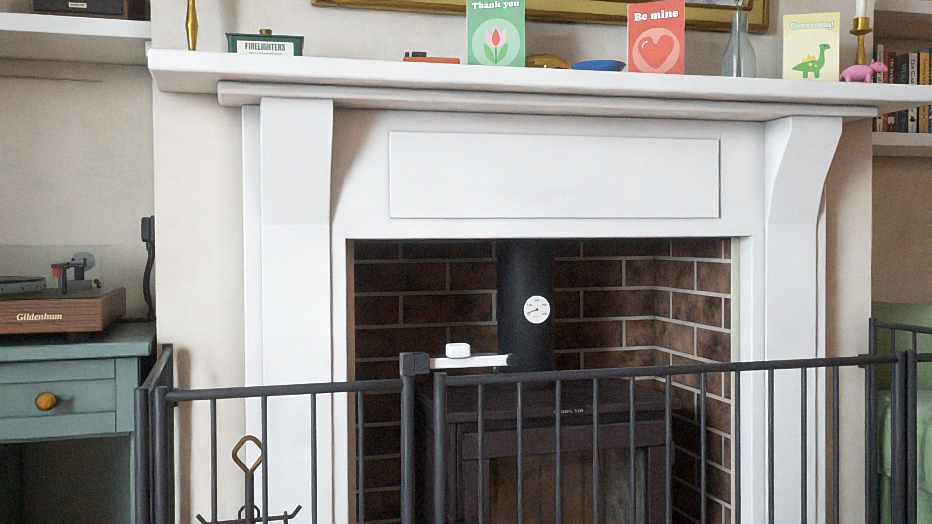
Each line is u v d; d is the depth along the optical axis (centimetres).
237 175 155.5
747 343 180.5
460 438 161.4
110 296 154.7
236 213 155.6
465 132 161.9
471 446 159.6
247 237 151.8
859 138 190.1
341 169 155.9
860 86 165.1
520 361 182.9
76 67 183.0
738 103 165.2
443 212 160.4
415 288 199.4
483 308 203.8
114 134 185.3
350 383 111.5
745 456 181.9
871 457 188.8
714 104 163.8
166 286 152.7
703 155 174.4
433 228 160.7
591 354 211.4
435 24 164.5
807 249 181.3
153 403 105.5
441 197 160.2
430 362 114.3
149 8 186.6
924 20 217.2
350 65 139.5
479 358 116.1
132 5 166.7
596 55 173.3
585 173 167.7
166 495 105.8
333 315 156.1
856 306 191.0
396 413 198.9
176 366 153.5
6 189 180.1
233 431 156.3
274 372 152.9
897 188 238.6
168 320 153.0
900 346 205.6
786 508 181.4
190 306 153.9
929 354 135.5
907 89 167.9
